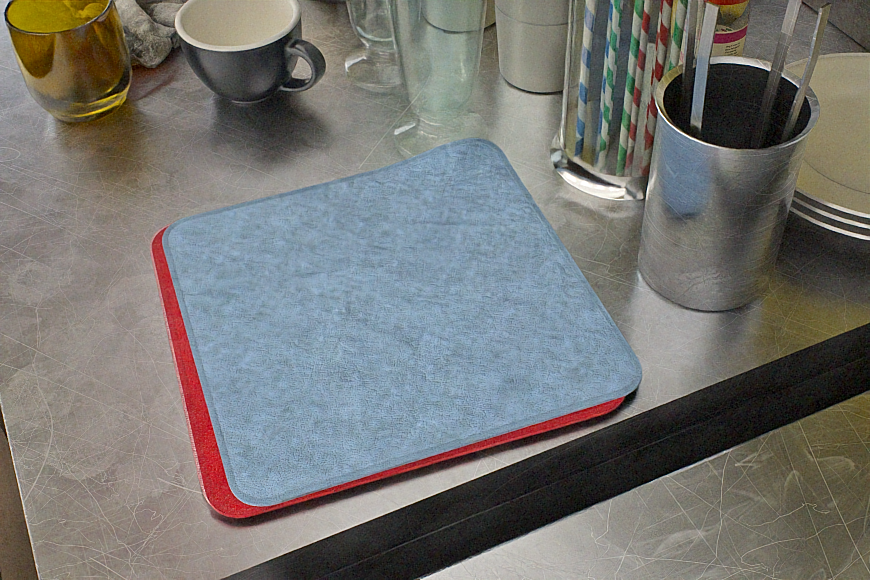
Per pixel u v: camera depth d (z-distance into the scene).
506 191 0.748
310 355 0.650
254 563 0.563
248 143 0.808
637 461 0.659
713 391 0.642
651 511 0.578
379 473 0.592
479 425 0.610
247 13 0.858
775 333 0.663
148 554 0.569
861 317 0.670
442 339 0.655
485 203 0.740
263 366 0.645
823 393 0.703
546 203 0.752
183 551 0.569
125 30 0.894
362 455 0.598
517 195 0.745
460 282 0.689
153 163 0.795
